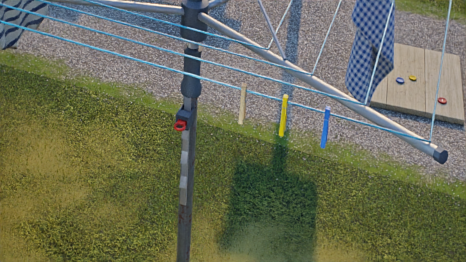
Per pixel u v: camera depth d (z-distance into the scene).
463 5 6.134
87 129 4.475
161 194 4.126
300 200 4.193
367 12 3.282
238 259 3.808
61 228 3.866
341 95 1.974
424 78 5.195
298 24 5.653
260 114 4.762
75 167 4.222
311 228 4.042
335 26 5.684
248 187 4.237
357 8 3.292
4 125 4.436
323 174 4.366
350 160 4.504
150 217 3.986
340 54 5.390
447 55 5.453
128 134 4.485
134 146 4.408
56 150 4.313
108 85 4.833
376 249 3.973
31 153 4.273
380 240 4.026
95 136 4.441
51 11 5.443
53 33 5.228
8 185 4.052
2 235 3.793
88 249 3.777
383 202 4.255
